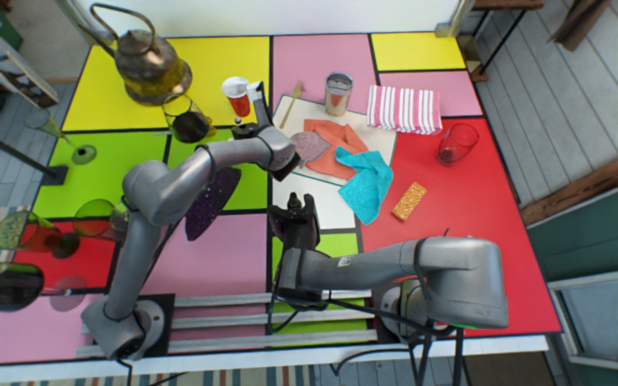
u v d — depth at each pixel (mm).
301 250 408
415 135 914
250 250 759
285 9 1009
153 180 381
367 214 801
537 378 1372
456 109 959
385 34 1103
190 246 762
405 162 873
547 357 1413
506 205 820
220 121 928
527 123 1527
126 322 540
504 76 1677
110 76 1001
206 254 754
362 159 846
